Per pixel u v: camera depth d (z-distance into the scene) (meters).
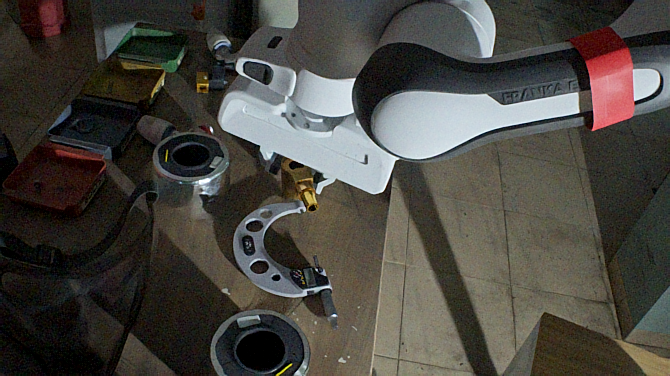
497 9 3.905
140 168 1.110
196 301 0.915
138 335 0.857
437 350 1.918
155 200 0.822
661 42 0.368
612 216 2.520
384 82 0.426
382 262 1.023
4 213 0.985
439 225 2.337
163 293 0.917
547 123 0.417
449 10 0.469
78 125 1.167
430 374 1.849
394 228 2.294
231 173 1.133
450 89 0.412
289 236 1.038
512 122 0.424
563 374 0.924
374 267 1.012
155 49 1.406
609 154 2.859
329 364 0.867
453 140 0.439
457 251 2.249
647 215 2.039
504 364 1.908
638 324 1.954
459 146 0.444
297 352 0.765
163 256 0.969
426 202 2.423
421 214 2.369
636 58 0.373
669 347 2.020
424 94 0.418
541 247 2.323
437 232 2.308
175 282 0.935
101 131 1.166
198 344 0.861
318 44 0.515
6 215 0.982
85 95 1.215
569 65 0.387
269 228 1.045
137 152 1.141
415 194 2.449
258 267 0.980
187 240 1.000
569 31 3.837
